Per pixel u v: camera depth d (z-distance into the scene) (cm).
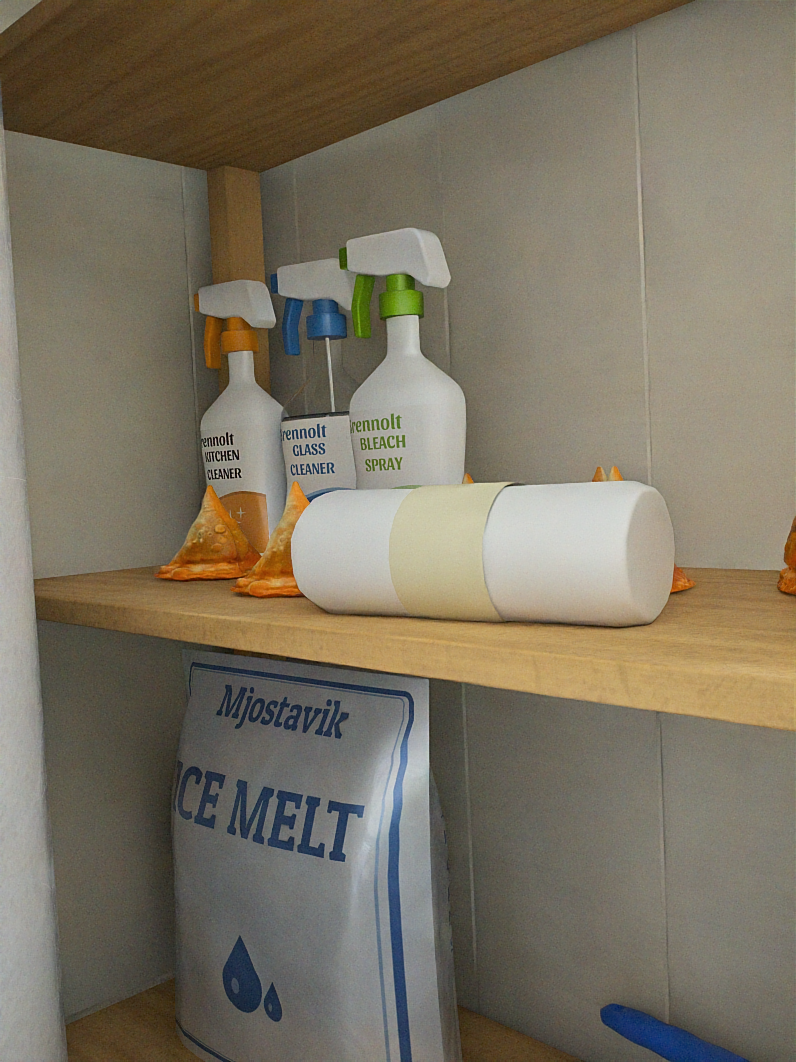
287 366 108.8
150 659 105.8
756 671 37.2
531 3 70.0
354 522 54.9
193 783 87.5
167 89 82.2
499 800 92.1
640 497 47.4
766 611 51.4
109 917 102.6
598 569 46.4
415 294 76.3
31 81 79.1
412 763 76.2
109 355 102.2
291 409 108.8
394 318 77.1
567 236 82.4
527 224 85.2
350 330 101.4
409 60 78.7
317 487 85.0
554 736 87.1
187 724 91.4
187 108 86.6
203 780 86.8
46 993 50.7
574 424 83.3
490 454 89.8
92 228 100.8
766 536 72.4
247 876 81.2
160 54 75.4
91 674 101.1
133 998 98.6
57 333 98.3
